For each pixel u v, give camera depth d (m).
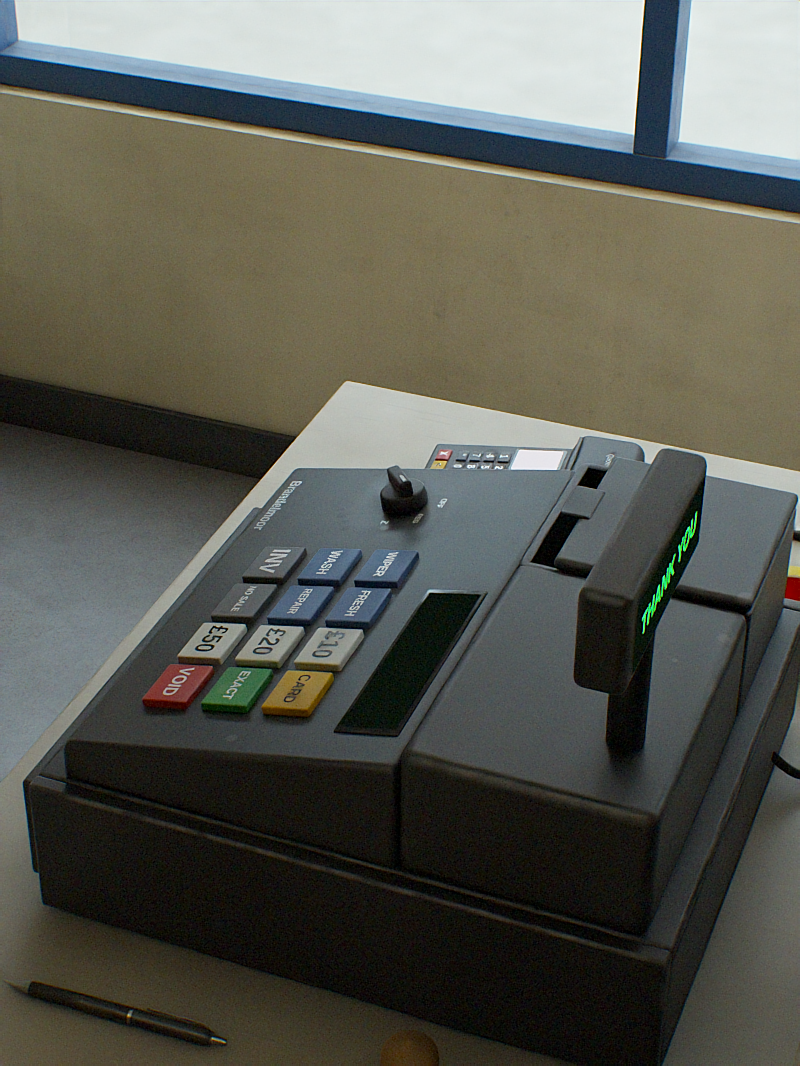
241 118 3.099
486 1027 1.167
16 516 3.290
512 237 2.997
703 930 1.201
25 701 2.890
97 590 3.119
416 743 1.109
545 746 1.107
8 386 3.491
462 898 1.130
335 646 1.220
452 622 1.224
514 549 1.289
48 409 3.484
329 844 1.156
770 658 1.317
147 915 1.227
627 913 1.098
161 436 3.422
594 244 2.953
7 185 3.289
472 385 3.154
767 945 1.242
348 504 1.388
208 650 1.244
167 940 1.232
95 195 3.235
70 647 2.997
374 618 1.245
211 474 3.401
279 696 1.183
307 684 1.189
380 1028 1.184
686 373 3.005
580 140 2.929
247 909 1.191
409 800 1.115
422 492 1.360
